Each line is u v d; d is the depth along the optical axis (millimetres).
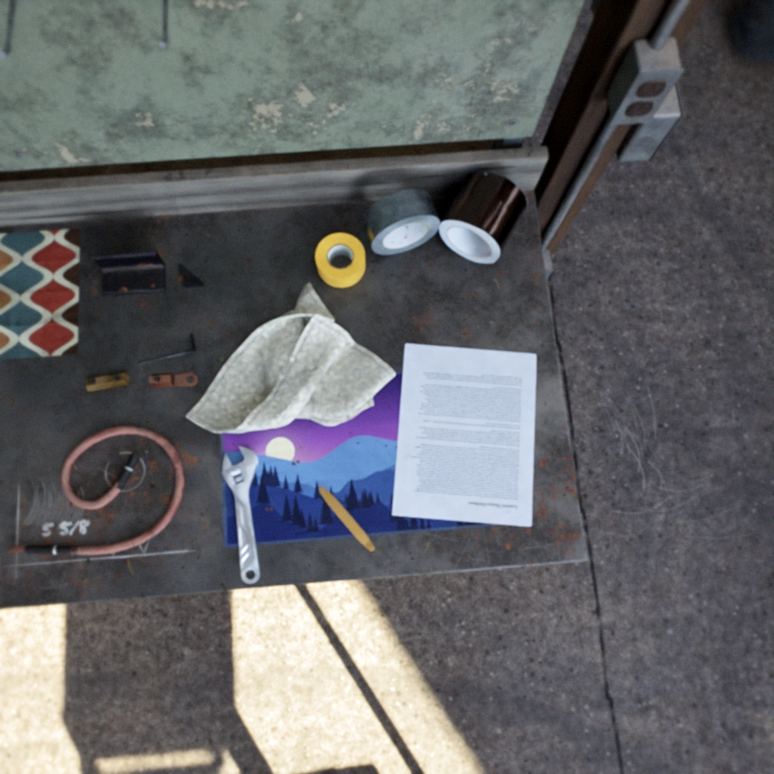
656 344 1988
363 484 1030
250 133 961
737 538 1866
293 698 1762
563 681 1779
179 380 1060
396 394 1062
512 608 1818
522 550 1012
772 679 1786
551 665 1787
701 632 1810
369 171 1044
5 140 932
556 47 840
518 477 1035
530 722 1755
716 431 1932
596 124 983
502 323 1091
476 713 1759
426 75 871
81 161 994
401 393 1062
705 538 1865
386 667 1781
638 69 808
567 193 1157
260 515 1018
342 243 1078
